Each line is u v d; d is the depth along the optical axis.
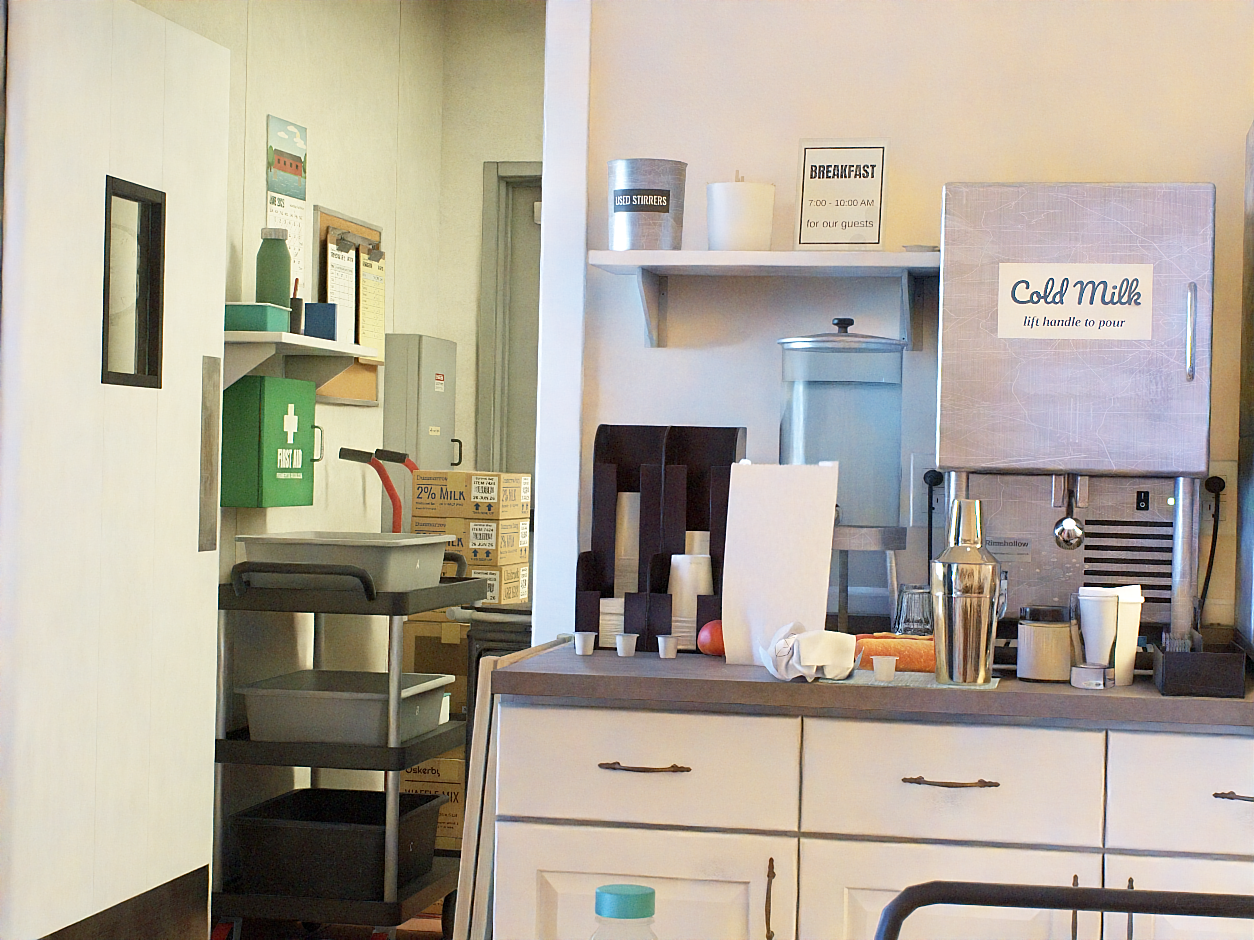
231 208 5.407
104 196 4.283
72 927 4.219
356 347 5.644
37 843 4.072
